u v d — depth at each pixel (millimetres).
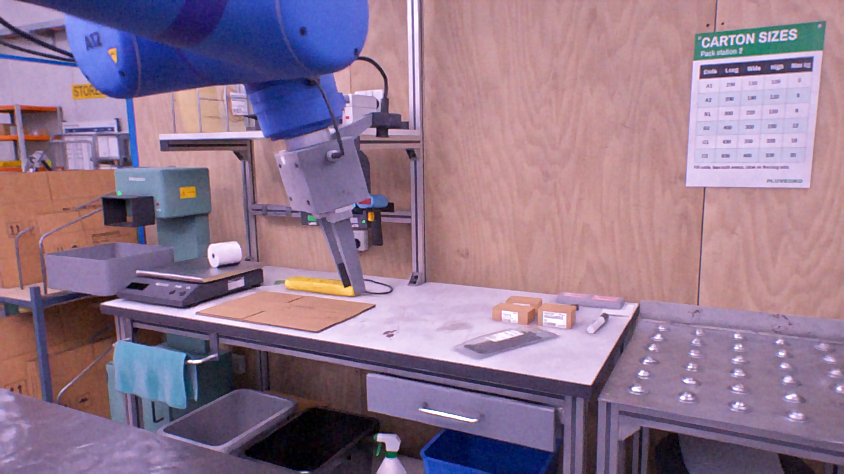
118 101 6191
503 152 1956
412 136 1907
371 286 2010
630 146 1772
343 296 1881
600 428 1187
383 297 1860
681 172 1719
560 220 1902
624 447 1793
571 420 1223
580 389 1173
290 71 464
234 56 436
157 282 1859
